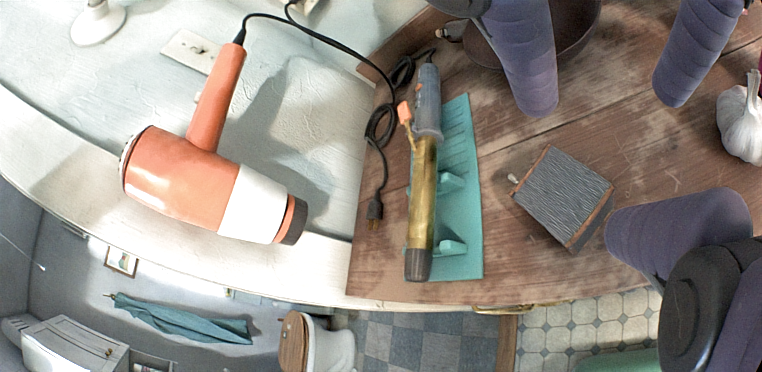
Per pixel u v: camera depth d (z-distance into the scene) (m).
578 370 0.449
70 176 0.143
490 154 0.247
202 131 0.216
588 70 0.172
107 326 0.781
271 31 0.422
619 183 0.131
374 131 0.459
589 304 0.601
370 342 1.349
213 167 0.213
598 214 0.118
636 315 0.437
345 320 1.613
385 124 0.441
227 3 0.365
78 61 0.160
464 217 0.240
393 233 0.320
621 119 0.139
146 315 0.963
